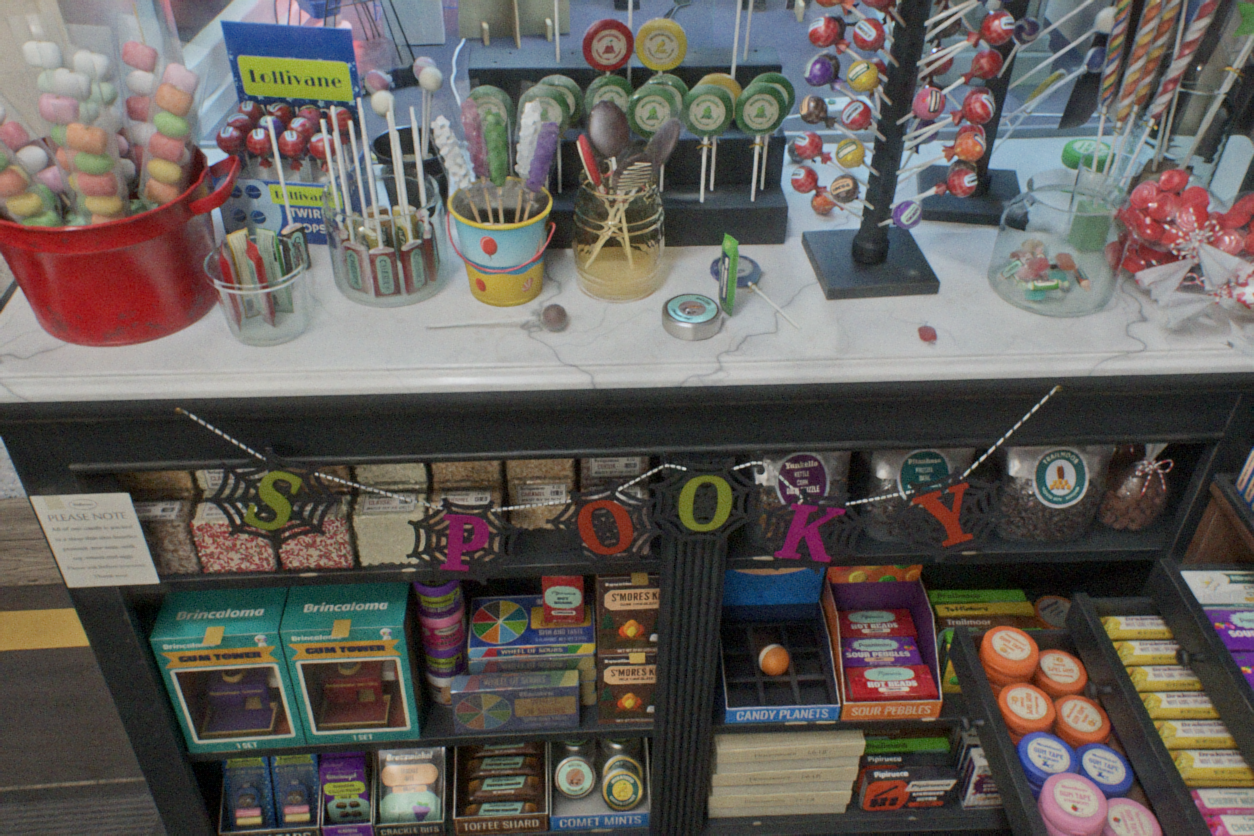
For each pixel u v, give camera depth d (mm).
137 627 1509
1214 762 1304
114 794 2032
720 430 1344
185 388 1222
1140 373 1281
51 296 1209
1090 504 1524
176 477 1456
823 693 1783
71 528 1379
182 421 1291
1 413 1231
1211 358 1282
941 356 1265
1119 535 1560
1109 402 1351
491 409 1299
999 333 1294
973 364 1268
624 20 2094
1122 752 1412
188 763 1699
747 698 1773
